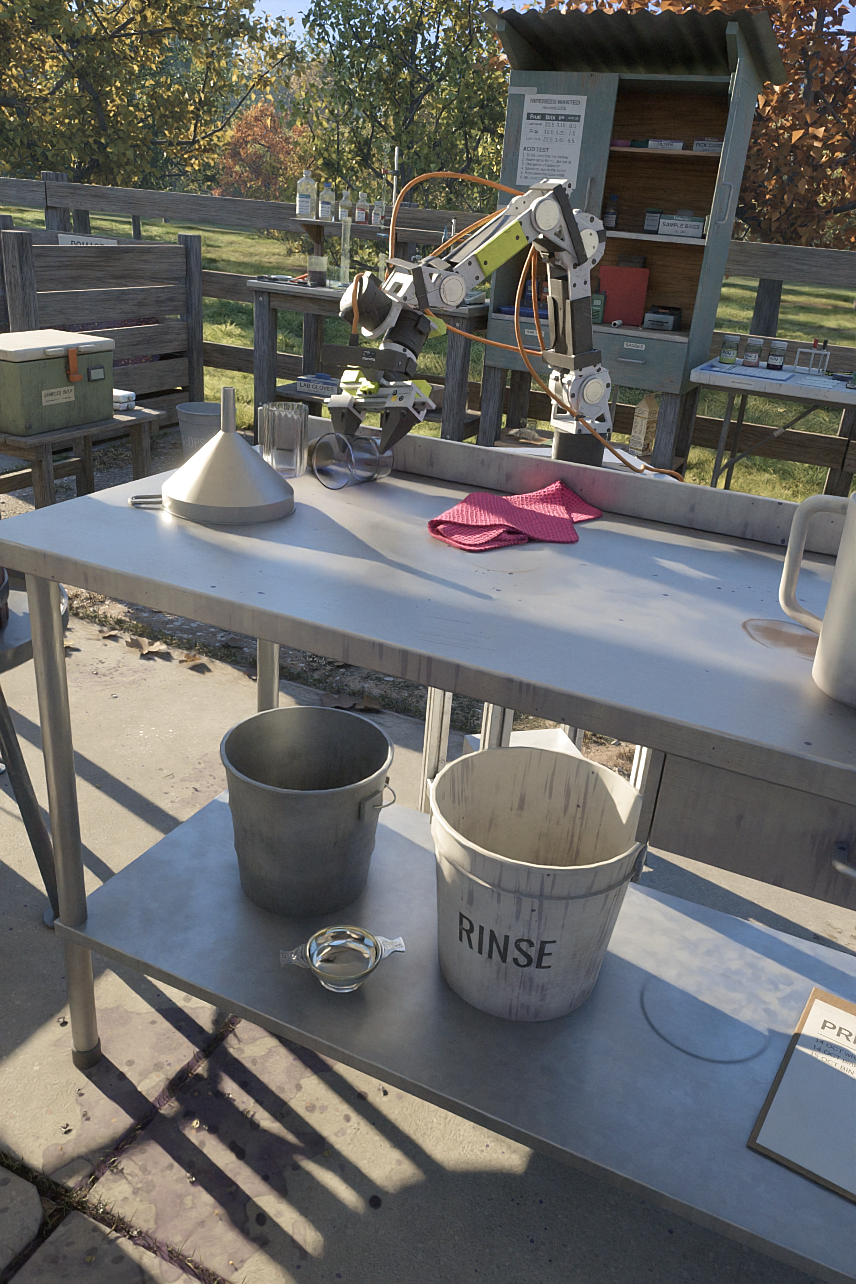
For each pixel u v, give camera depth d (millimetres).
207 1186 1341
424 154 9130
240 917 1434
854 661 866
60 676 1234
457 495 1427
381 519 1291
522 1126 1144
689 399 4305
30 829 1735
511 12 3564
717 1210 1065
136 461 3865
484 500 1319
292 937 1404
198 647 2847
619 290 4114
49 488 3442
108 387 3622
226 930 1407
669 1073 1232
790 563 942
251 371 5535
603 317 4103
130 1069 1507
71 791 1306
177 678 2710
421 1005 1304
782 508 1301
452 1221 1322
